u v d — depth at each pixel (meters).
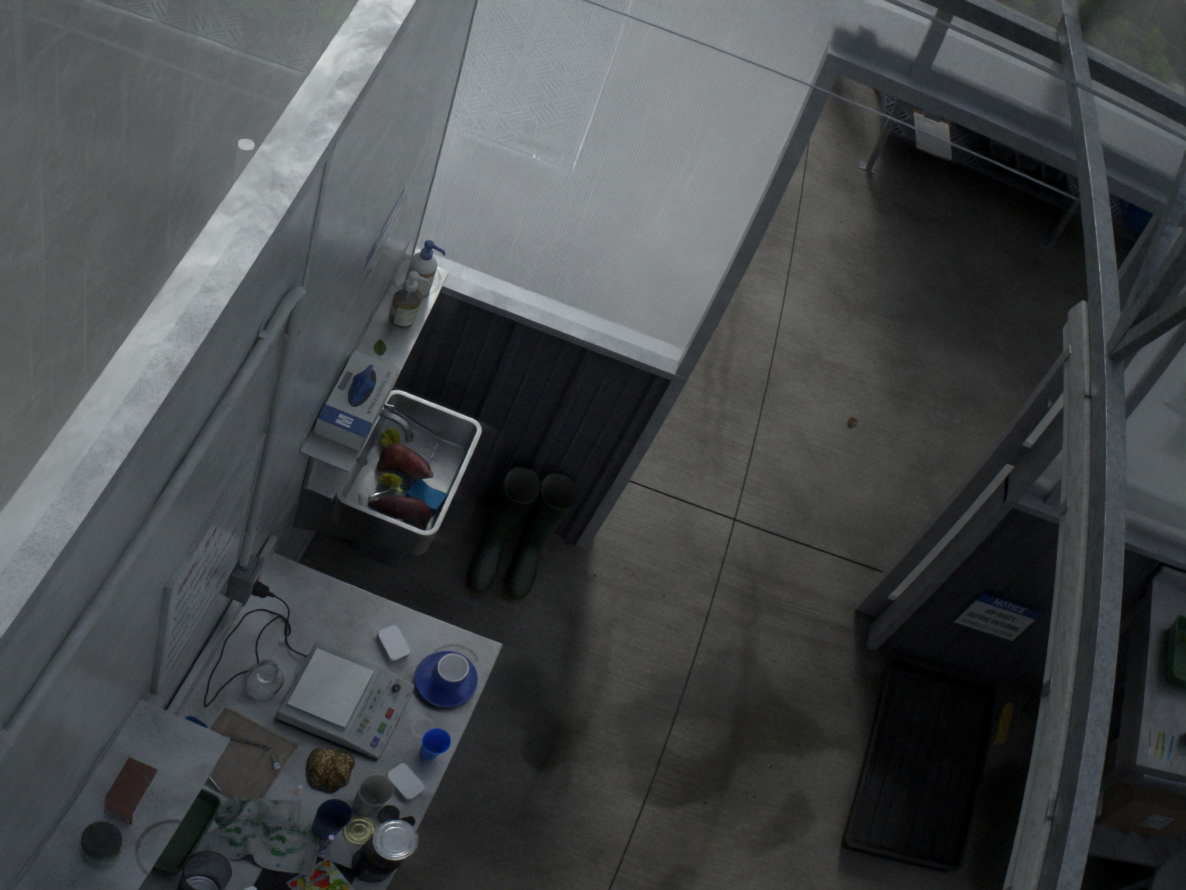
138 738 2.340
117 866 2.128
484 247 3.612
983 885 2.858
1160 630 2.641
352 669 2.852
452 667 2.870
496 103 3.300
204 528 2.246
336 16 4.615
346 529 3.379
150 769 2.195
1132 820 2.636
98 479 1.550
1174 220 1.478
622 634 3.844
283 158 1.970
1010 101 2.474
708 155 3.044
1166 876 2.173
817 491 4.212
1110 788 2.794
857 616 3.788
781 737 3.474
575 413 3.773
